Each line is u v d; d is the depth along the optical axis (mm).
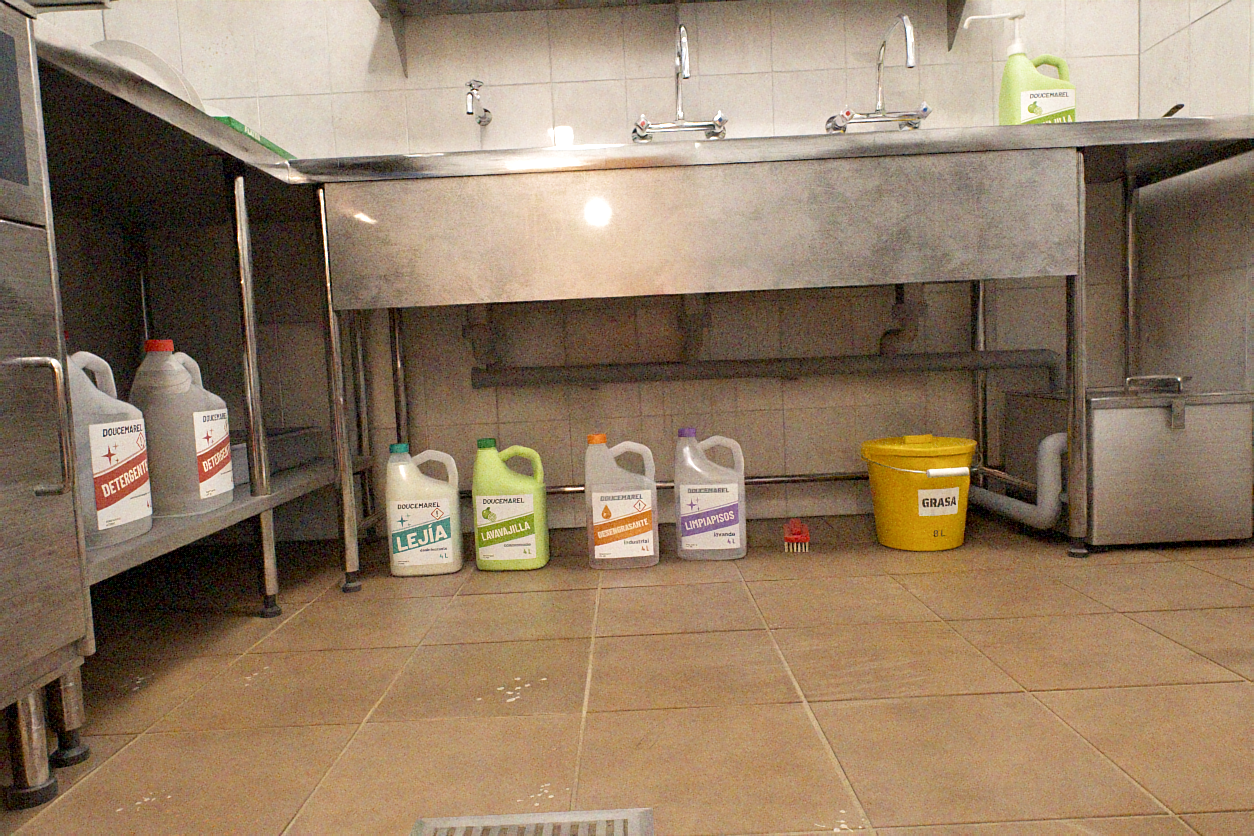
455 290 1705
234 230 1562
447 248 1698
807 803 870
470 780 950
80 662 987
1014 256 1702
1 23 887
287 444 1995
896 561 1818
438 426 2325
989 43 2246
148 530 1271
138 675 1339
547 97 2254
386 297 1706
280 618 1613
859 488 2338
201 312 2296
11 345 879
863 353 2310
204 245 2283
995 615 1431
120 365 2239
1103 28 2244
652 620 1493
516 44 2243
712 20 2240
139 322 2220
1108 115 2261
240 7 2234
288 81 2249
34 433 907
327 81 2249
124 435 1216
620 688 1194
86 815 915
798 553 1930
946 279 1705
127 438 1223
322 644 1449
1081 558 1769
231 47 2242
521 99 2254
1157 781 880
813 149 1677
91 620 986
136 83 1160
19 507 879
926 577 1685
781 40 2244
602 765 971
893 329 2146
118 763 1035
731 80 2252
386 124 2259
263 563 1611
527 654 1351
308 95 2254
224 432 1499
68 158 1522
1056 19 2241
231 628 1565
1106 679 1144
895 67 2252
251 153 1513
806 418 2323
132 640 1523
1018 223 1697
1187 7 2053
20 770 936
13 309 884
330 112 2256
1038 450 1855
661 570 1836
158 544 1229
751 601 1577
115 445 1194
